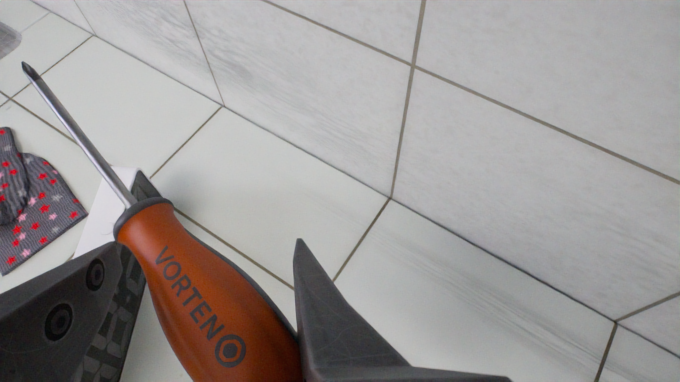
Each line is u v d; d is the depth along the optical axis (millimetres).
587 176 243
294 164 414
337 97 325
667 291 277
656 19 164
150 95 463
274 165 414
